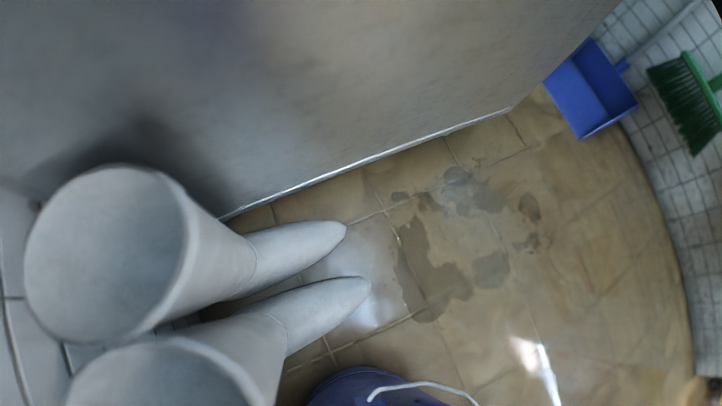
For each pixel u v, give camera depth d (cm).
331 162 33.9
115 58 10.2
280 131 22.5
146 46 10.5
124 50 10.1
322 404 30.9
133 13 8.8
